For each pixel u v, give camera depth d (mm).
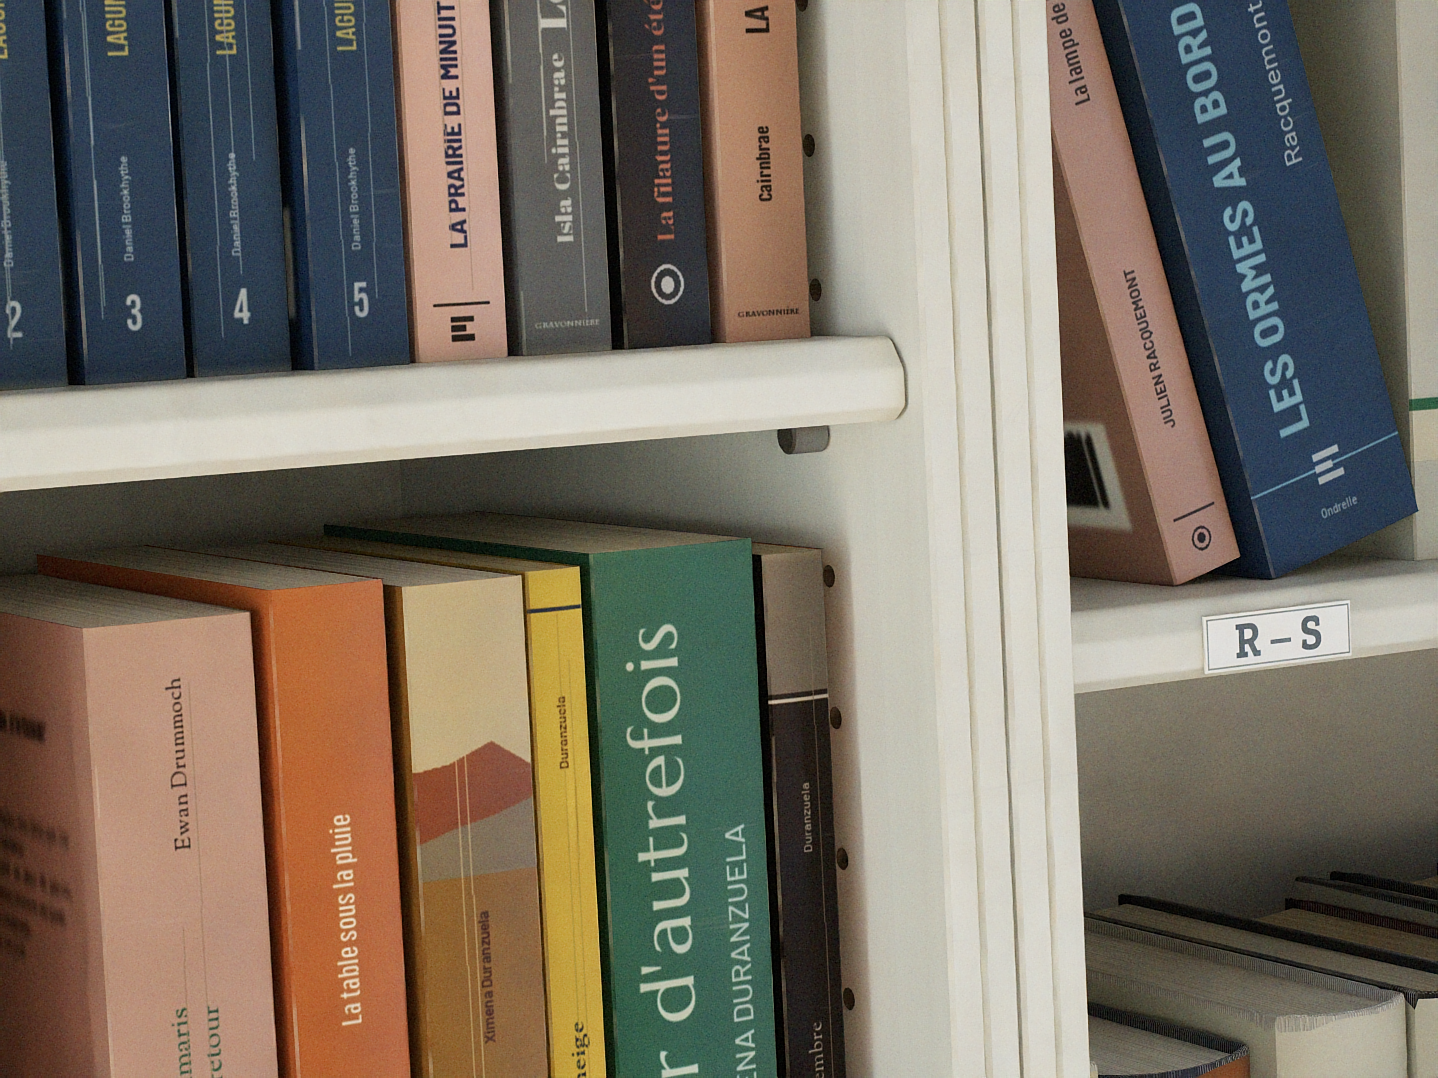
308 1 746
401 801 766
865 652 815
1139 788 1152
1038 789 804
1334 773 1190
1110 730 1145
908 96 781
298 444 721
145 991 739
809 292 823
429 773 761
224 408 714
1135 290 853
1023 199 796
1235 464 865
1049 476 802
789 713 809
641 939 793
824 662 813
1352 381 877
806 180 820
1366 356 879
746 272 799
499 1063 772
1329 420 874
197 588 779
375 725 758
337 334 752
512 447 747
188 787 741
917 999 808
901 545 798
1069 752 808
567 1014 784
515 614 769
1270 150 861
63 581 840
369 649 756
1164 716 1155
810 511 830
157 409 708
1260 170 860
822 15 808
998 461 796
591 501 923
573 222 779
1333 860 1191
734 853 803
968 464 791
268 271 750
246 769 747
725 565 798
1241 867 1173
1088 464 876
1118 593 856
